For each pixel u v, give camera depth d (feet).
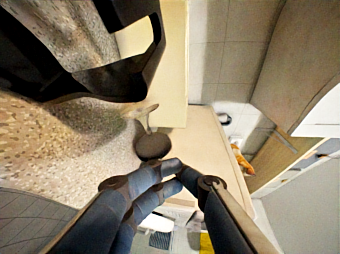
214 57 1.417
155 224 0.850
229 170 0.733
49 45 0.211
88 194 0.360
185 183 0.243
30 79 0.179
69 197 0.284
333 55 0.567
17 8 0.167
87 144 0.365
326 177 2.160
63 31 0.235
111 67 0.201
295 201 2.832
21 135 0.179
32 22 0.181
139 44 0.451
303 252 2.488
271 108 1.190
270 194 4.060
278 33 0.959
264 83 1.309
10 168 0.164
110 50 0.437
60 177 0.263
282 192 3.430
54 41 0.220
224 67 1.475
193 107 1.822
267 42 1.120
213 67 1.511
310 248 2.366
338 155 1.990
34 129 0.202
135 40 0.442
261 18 0.982
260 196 4.482
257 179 2.371
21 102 0.176
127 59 0.207
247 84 1.551
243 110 1.863
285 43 0.888
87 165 0.364
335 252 2.048
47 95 0.210
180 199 0.605
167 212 0.751
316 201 2.299
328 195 2.109
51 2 0.205
